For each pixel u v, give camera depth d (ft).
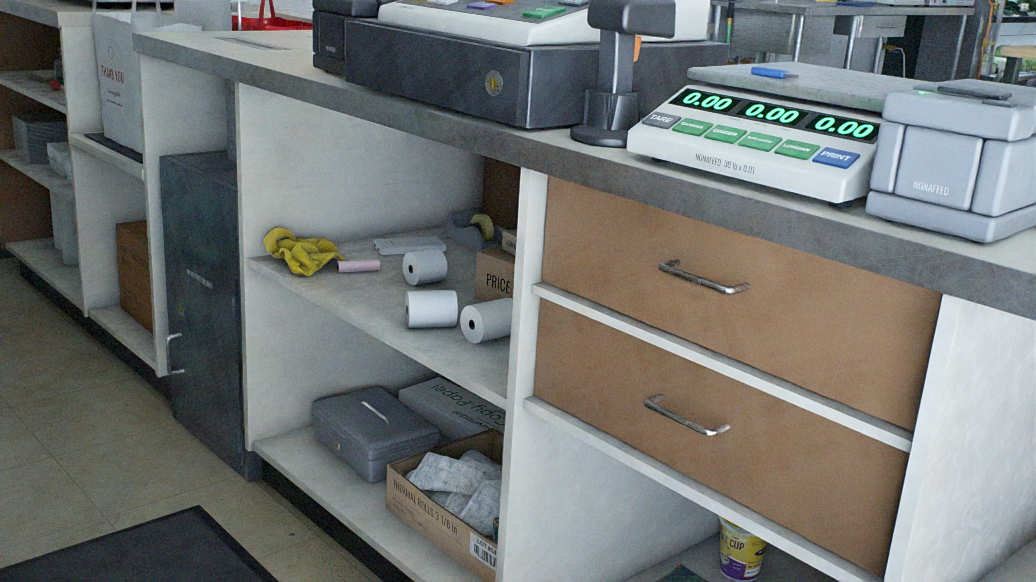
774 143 3.570
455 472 6.010
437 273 6.228
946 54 21.165
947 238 3.145
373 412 6.915
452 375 5.083
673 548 5.971
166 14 8.835
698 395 3.993
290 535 6.647
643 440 4.263
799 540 3.728
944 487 3.355
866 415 3.454
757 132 3.677
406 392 7.484
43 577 6.011
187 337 7.555
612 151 4.135
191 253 7.243
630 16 4.071
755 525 3.827
